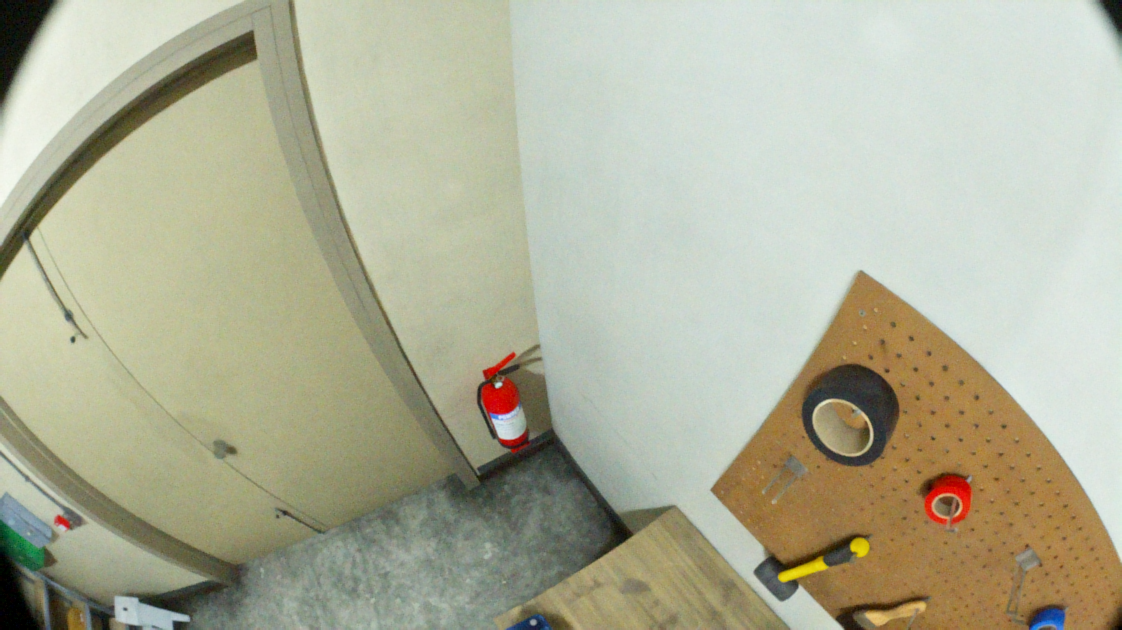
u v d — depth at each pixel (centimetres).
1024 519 11.8
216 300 65.3
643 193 55.7
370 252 79.9
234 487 96.5
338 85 51.2
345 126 57.9
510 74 71.6
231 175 52.9
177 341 59.9
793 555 50.9
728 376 56.0
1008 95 8.3
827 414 35.7
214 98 38.9
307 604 114.7
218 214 55.3
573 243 83.7
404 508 168.3
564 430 167.7
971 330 19.7
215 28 24.0
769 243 39.5
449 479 183.8
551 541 159.7
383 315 92.9
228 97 41.4
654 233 57.8
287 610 108.0
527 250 109.9
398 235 82.1
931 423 24.2
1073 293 8.1
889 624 29.9
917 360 24.8
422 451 158.3
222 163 49.5
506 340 128.9
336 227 69.5
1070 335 8.9
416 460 159.7
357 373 111.6
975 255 17.5
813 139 28.2
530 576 145.6
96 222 26.0
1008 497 14.5
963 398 20.3
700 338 58.7
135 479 55.9
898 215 23.7
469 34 59.5
